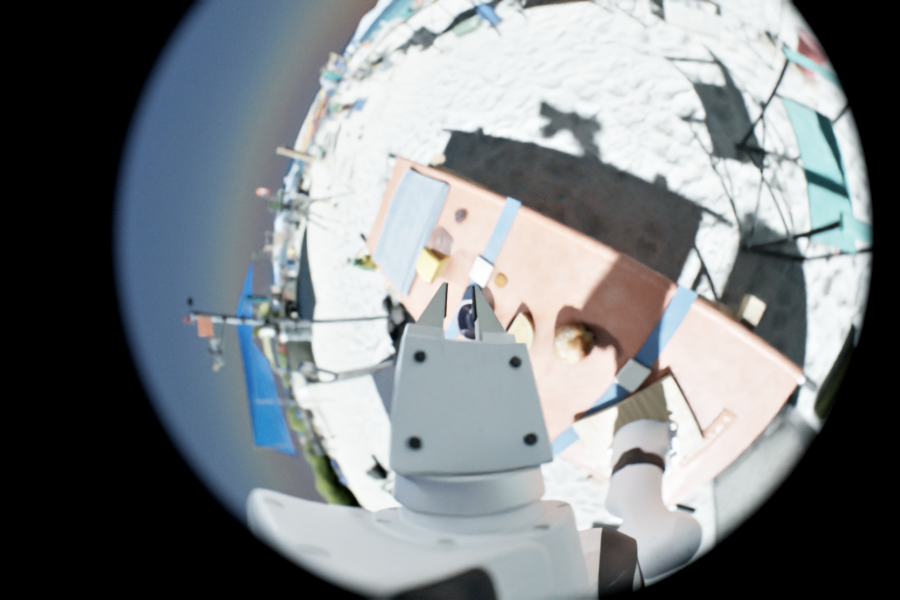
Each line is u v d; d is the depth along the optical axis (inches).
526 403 3.18
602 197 37.32
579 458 14.10
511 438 2.55
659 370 12.90
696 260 25.69
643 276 15.31
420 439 2.18
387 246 37.66
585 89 40.94
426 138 74.38
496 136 54.45
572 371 17.61
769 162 15.33
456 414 2.76
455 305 27.09
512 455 2.27
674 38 25.80
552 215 42.89
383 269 37.43
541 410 3.09
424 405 2.75
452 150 64.00
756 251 17.57
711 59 20.60
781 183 13.62
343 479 160.69
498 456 2.23
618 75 36.07
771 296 14.33
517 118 51.28
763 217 17.11
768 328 13.40
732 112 20.06
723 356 9.28
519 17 57.88
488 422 2.75
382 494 81.34
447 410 2.78
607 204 36.62
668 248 29.12
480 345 4.12
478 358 3.84
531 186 46.54
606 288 17.20
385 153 95.12
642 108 33.02
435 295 5.94
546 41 48.97
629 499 4.31
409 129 84.48
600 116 38.58
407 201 35.55
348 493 163.00
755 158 17.70
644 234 32.02
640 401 12.51
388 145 94.91
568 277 19.50
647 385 13.18
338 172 155.19
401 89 104.09
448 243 29.30
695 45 22.47
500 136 53.65
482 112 59.14
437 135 70.44
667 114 29.75
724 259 22.26
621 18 34.28
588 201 38.86
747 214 19.61
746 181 19.63
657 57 29.72
